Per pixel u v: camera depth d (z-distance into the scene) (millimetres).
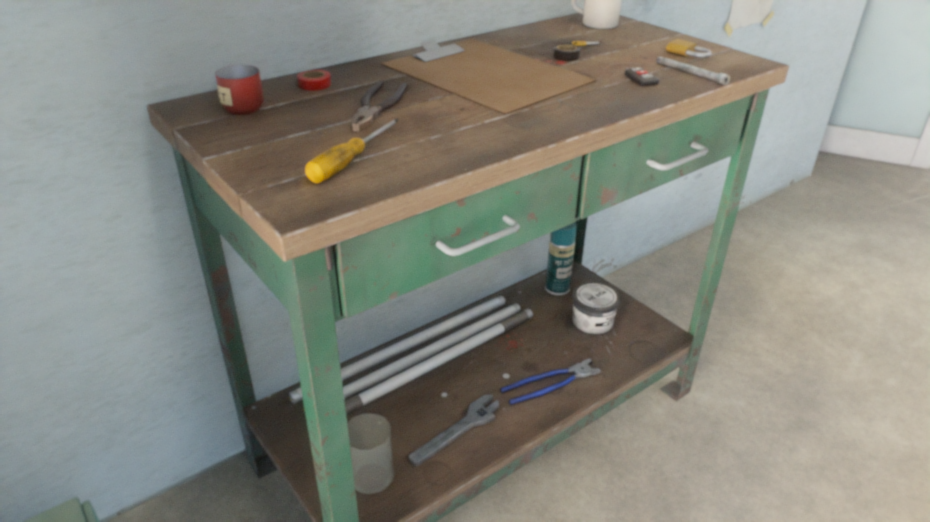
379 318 1696
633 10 1747
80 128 1095
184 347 1395
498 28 1512
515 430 1463
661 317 1781
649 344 1694
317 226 825
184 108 1113
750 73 1281
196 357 1424
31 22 993
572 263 1826
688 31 1921
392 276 953
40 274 1160
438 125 1069
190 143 1005
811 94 2526
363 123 1048
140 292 1284
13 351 1191
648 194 2171
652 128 1145
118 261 1231
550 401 1533
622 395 1584
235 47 1185
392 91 1185
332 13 1264
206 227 1265
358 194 886
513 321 1725
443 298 1806
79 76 1061
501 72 1261
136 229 1225
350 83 1214
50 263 1162
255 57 1214
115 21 1057
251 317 1462
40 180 1094
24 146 1059
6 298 1144
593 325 1702
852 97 2860
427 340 1688
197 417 1495
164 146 1188
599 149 1103
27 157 1068
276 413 1495
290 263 862
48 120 1063
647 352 1670
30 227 1117
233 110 1083
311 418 1028
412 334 1714
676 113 1168
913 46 2686
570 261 1806
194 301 1361
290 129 1050
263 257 962
